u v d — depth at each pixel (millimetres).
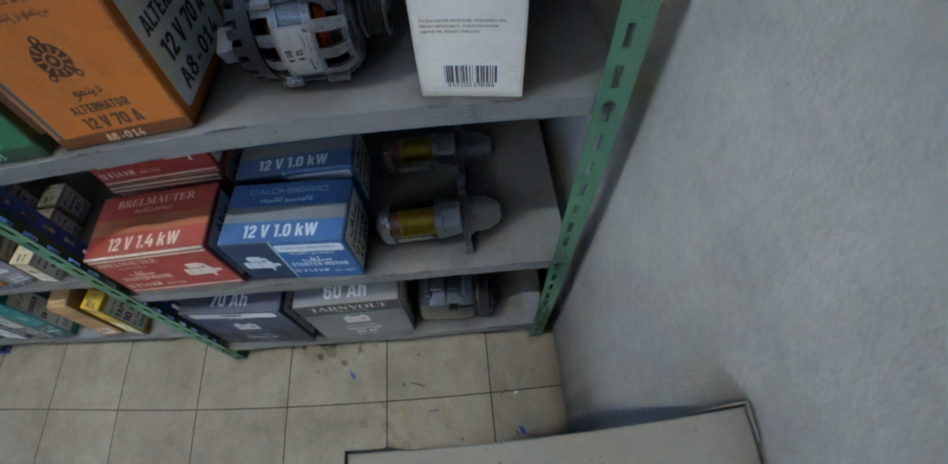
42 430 1080
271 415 1125
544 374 1173
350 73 439
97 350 1213
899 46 166
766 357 299
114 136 417
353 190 728
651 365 528
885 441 190
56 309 927
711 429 309
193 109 426
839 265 224
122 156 436
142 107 391
